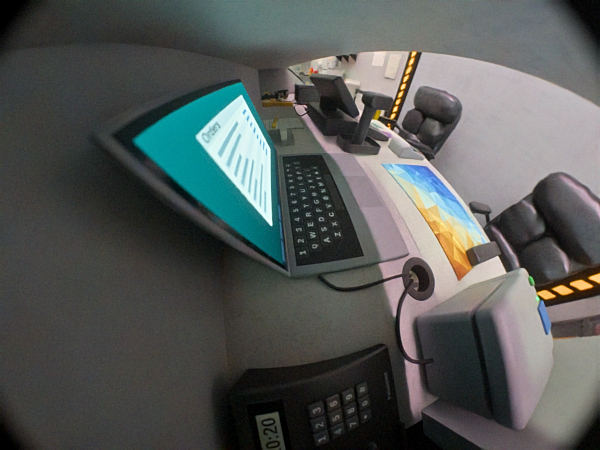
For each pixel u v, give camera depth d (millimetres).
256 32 78
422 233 263
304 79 2925
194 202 70
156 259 86
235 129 139
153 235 86
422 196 325
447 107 536
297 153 378
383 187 336
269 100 781
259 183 179
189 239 139
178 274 111
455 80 494
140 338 51
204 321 131
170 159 55
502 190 467
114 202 51
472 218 296
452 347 91
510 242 351
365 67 1447
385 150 459
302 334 174
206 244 178
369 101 286
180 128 62
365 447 55
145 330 57
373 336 166
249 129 187
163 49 52
